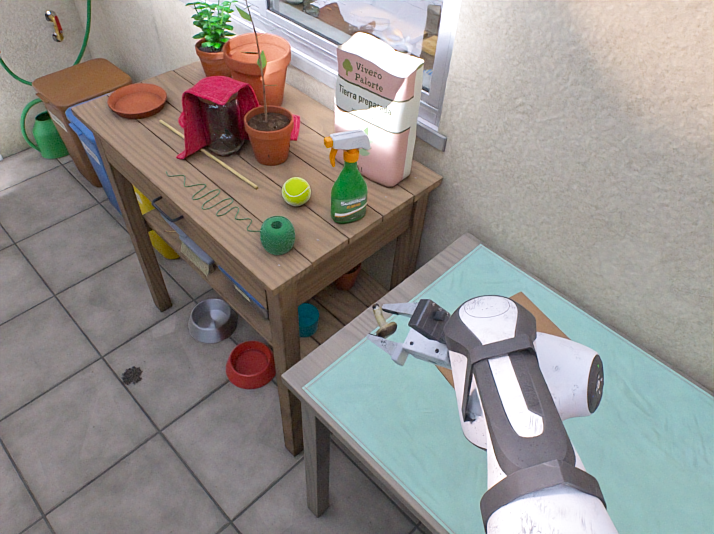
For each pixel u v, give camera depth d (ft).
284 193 4.009
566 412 1.987
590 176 3.517
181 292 7.278
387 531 5.343
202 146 4.503
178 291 7.287
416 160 4.643
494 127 3.874
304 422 4.033
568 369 2.017
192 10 6.051
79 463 5.667
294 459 5.799
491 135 3.929
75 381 6.312
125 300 7.147
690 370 3.702
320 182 4.333
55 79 7.814
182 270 7.542
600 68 3.116
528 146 3.747
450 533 2.954
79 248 7.744
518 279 4.241
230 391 6.314
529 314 1.907
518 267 4.332
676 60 2.806
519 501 1.345
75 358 6.520
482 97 3.819
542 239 4.075
